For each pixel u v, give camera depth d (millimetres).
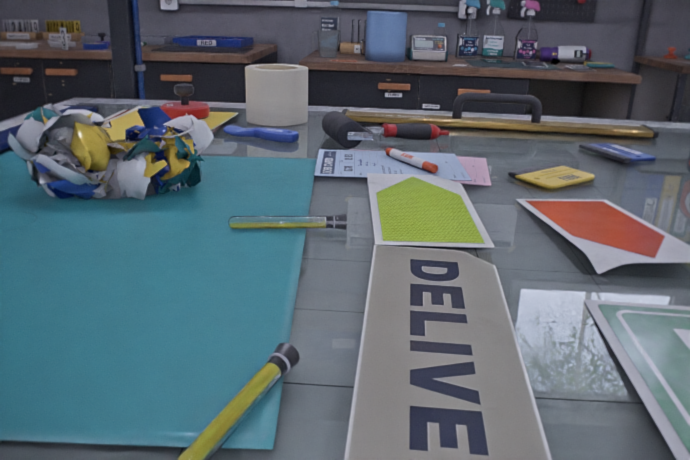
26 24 3035
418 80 2512
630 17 2961
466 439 321
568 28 3000
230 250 564
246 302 470
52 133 671
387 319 435
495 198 776
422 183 753
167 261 537
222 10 3079
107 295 473
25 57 2517
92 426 328
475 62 2674
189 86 1118
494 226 678
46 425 327
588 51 2809
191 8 3085
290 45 3119
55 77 2559
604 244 579
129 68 1431
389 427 329
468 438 322
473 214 665
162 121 706
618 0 2937
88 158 655
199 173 727
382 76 2515
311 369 406
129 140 699
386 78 2517
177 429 329
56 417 334
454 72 2471
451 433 325
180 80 2488
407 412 341
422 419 335
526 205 710
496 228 672
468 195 784
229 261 541
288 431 347
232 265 533
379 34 2527
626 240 592
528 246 625
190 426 332
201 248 567
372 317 437
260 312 455
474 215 662
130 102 1324
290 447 334
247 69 1107
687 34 2969
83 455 322
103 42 2724
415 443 317
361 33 3075
